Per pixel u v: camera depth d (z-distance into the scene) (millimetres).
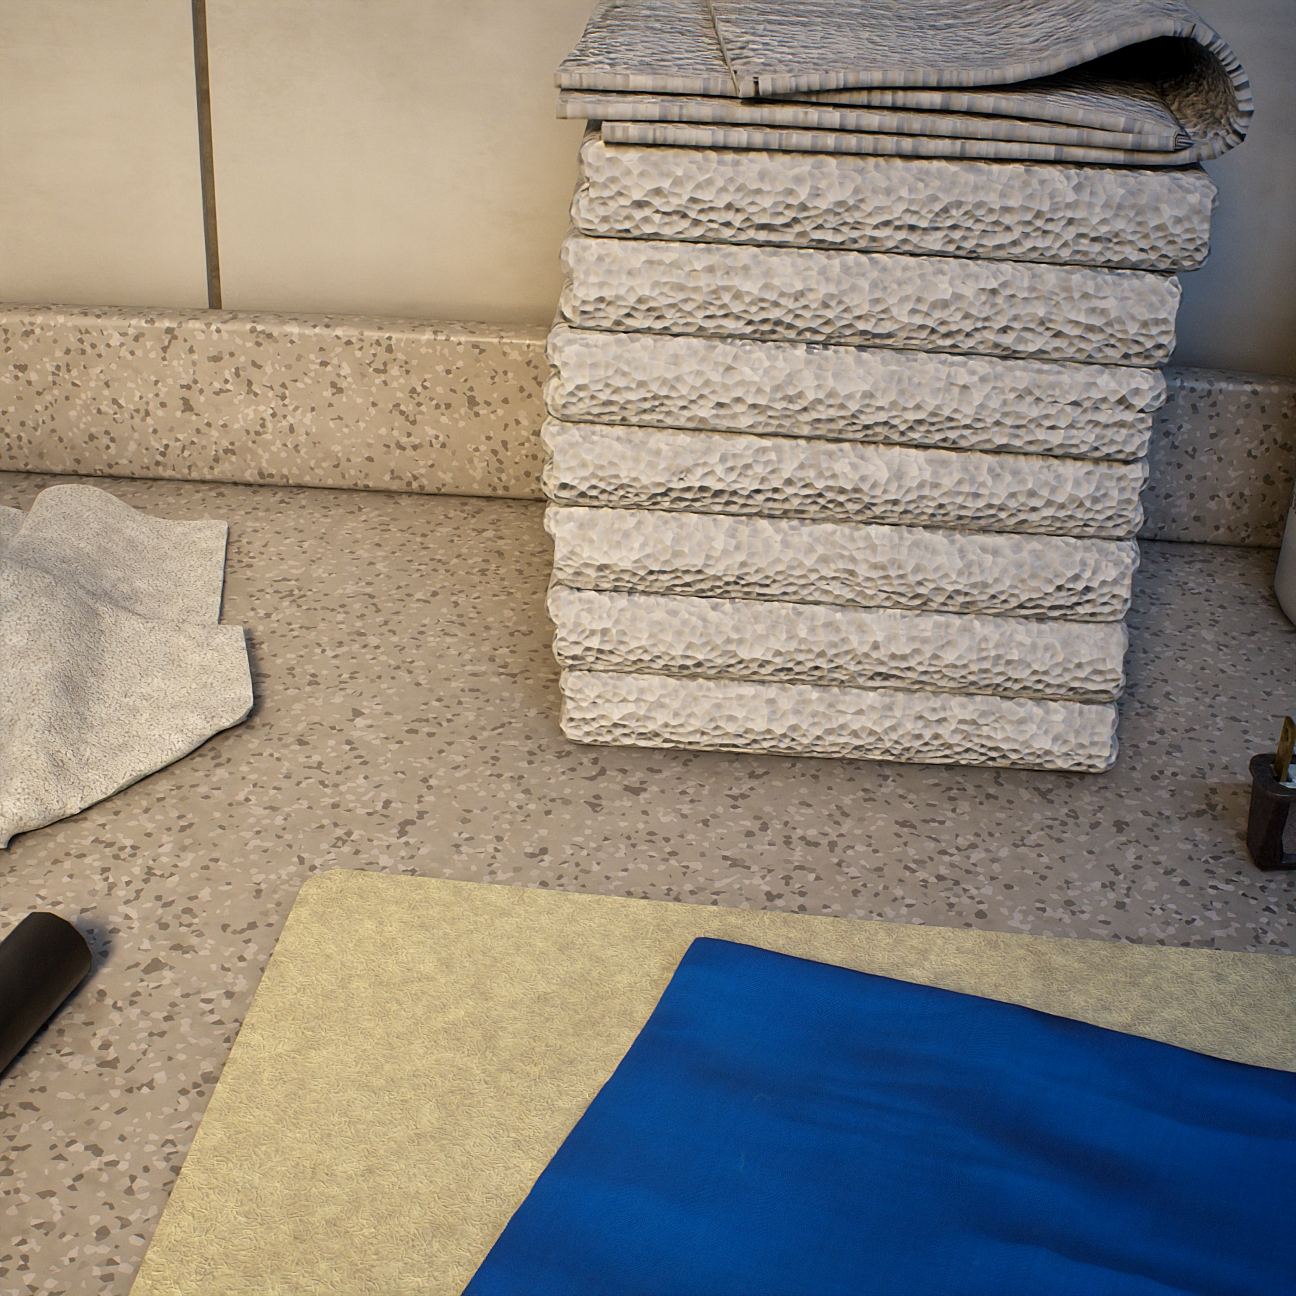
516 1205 381
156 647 549
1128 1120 401
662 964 448
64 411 652
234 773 513
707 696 518
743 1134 395
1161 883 486
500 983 440
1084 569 492
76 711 512
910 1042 419
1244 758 538
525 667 566
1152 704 562
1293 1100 406
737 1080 409
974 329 460
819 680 513
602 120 464
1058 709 515
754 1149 391
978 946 458
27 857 477
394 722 538
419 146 618
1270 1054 427
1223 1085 409
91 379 645
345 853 485
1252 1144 395
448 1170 389
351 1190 382
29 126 621
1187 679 575
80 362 642
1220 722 555
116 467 662
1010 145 442
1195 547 651
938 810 511
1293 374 639
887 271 456
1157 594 621
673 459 483
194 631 559
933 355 468
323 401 645
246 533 633
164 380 644
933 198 446
